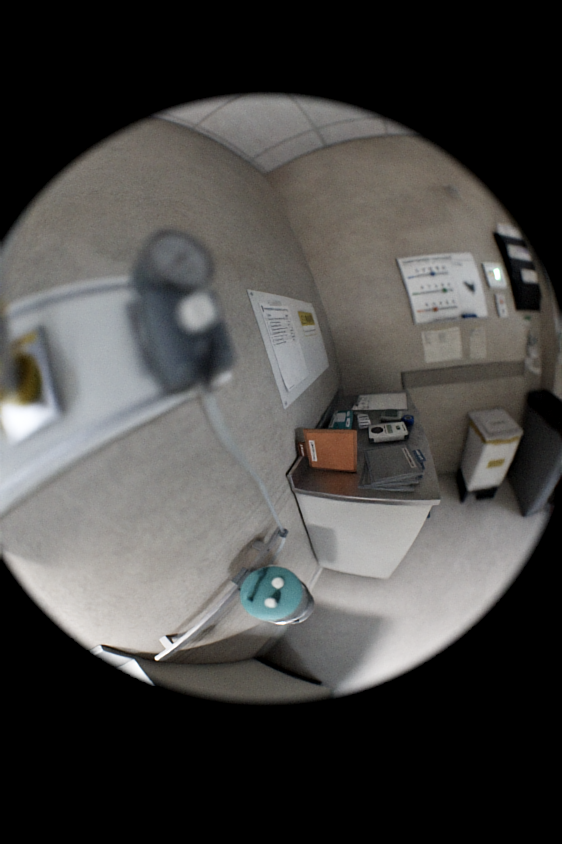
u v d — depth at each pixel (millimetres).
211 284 344
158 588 161
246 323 435
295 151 434
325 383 911
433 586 289
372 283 869
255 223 522
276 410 511
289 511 527
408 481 349
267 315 507
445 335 718
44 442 79
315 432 508
